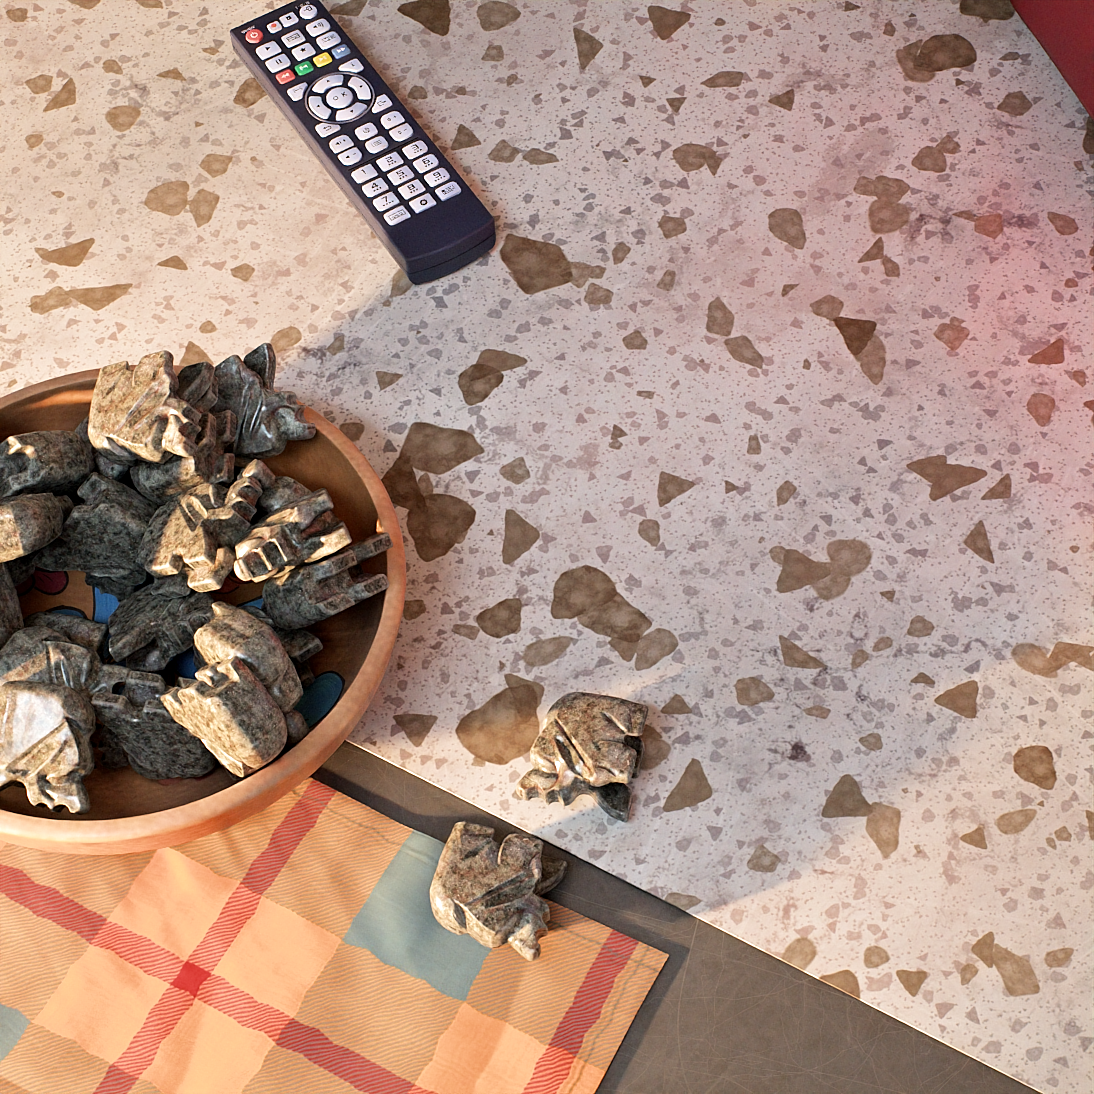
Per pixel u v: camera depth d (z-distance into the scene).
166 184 1.392
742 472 1.274
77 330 1.341
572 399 1.303
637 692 1.210
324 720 1.137
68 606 1.230
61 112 1.423
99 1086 1.119
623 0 1.449
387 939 1.148
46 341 1.339
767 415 1.292
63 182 1.396
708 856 1.163
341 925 1.154
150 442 1.165
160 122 1.416
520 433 1.293
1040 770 1.179
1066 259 1.336
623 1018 1.124
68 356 1.333
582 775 1.165
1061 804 1.169
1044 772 1.178
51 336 1.340
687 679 1.213
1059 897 1.145
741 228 1.357
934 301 1.325
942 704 1.199
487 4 1.452
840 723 1.196
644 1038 1.120
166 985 1.142
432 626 1.235
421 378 1.315
